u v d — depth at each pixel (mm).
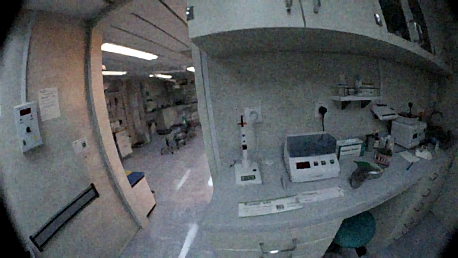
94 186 736
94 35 686
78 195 559
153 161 2788
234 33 388
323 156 528
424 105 566
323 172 488
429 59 251
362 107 654
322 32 364
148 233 1058
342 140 652
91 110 818
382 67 586
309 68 653
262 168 666
